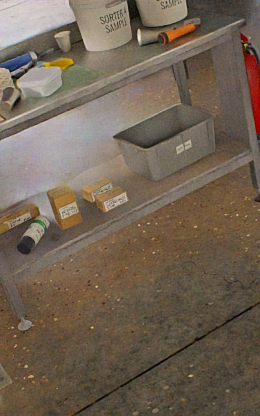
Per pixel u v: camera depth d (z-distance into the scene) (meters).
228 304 2.800
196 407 2.387
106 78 2.733
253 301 2.781
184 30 2.934
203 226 3.318
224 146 3.337
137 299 2.963
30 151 4.520
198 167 3.221
